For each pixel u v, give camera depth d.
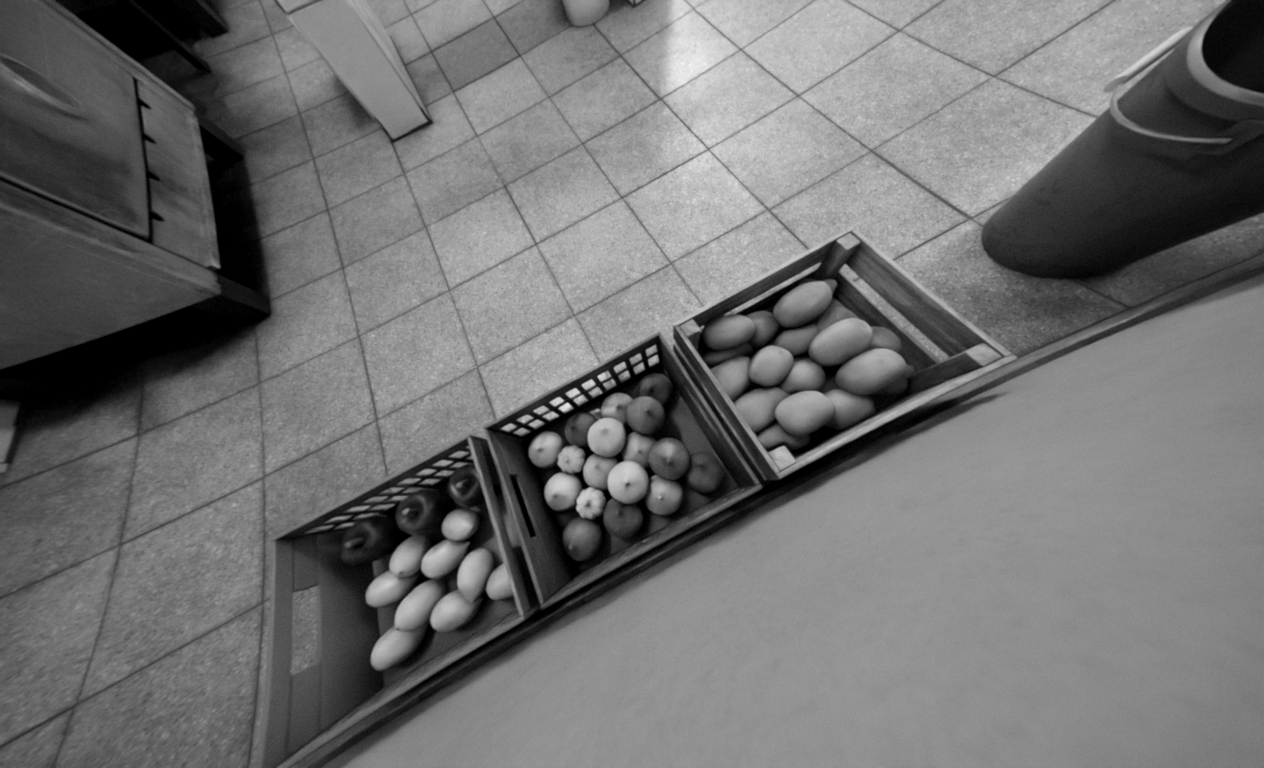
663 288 0.782
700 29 1.076
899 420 0.547
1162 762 0.075
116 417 0.926
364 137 1.205
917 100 0.828
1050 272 0.626
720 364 0.558
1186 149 0.467
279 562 0.503
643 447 0.538
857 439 0.577
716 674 0.157
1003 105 0.778
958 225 0.705
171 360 0.972
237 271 1.065
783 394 0.514
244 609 0.695
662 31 1.109
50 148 0.797
